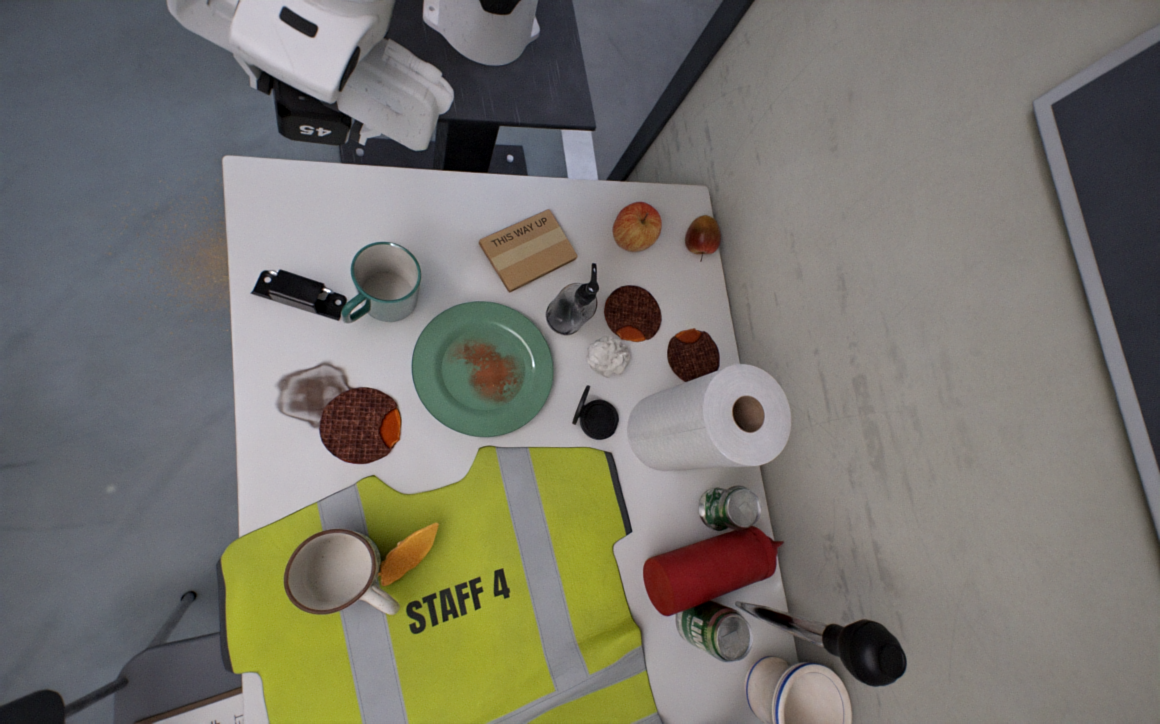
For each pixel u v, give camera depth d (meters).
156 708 0.812
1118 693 0.489
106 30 1.372
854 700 0.778
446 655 0.694
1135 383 0.445
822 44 0.737
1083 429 0.496
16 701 0.629
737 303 0.949
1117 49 0.441
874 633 0.594
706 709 0.796
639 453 0.818
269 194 0.732
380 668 0.668
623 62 1.890
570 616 0.754
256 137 1.439
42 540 1.149
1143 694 0.472
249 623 0.630
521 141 1.699
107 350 1.246
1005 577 0.570
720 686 0.810
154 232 1.321
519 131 1.703
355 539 0.671
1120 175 0.444
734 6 0.884
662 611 0.743
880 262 0.675
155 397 1.258
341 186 0.765
